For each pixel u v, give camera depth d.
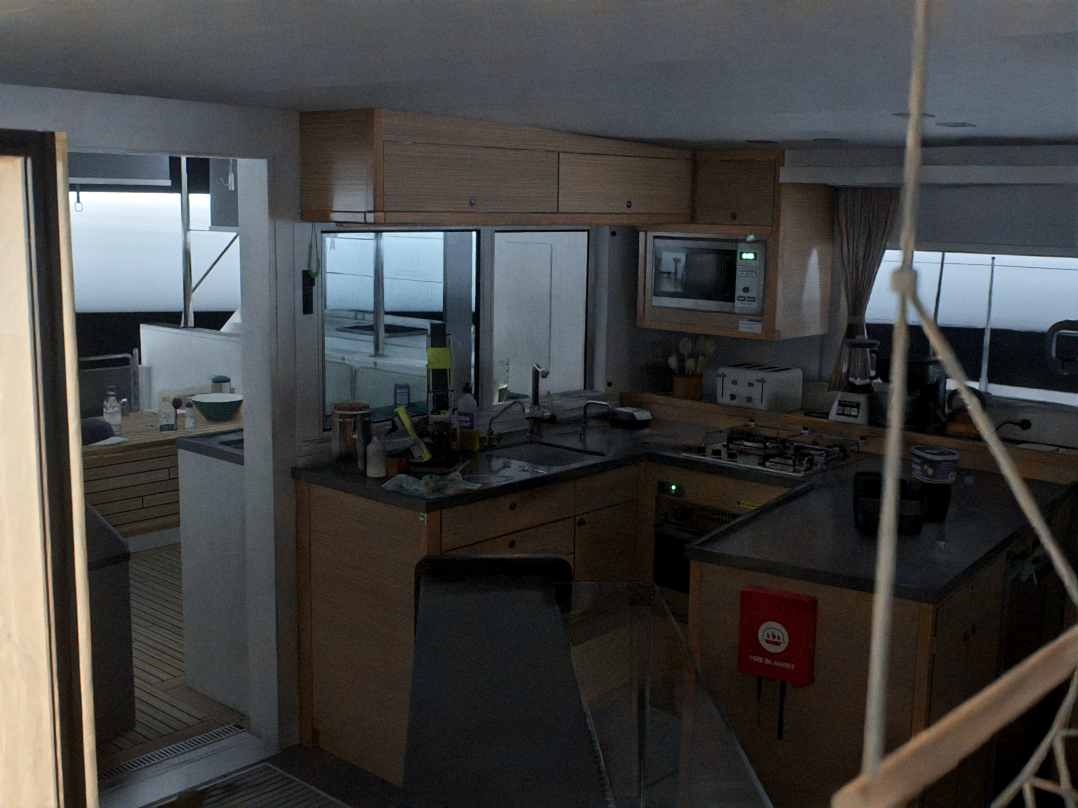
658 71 2.447
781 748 3.016
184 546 4.390
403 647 3.624
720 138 4.127
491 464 4.036
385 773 3.794
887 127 3.518
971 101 2.817
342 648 3.824
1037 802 3.729
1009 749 3.510
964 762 3.156
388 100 3.268
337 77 2.719
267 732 4.002
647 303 4.923
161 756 3.930
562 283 5.172
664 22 1.806
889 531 0.424
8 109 3.076
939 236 4.532
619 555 4.202
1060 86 2.490
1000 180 3.869
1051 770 3.801
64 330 1.417
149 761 3.894
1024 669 0.483
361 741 3.813
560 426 4.737
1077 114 2.998
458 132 3.756
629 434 4.605
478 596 2.566
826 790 2.967
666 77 2.548
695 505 4.118
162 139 3.402
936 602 2.750
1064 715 0.526
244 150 3.603
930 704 2.849
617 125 3.819
